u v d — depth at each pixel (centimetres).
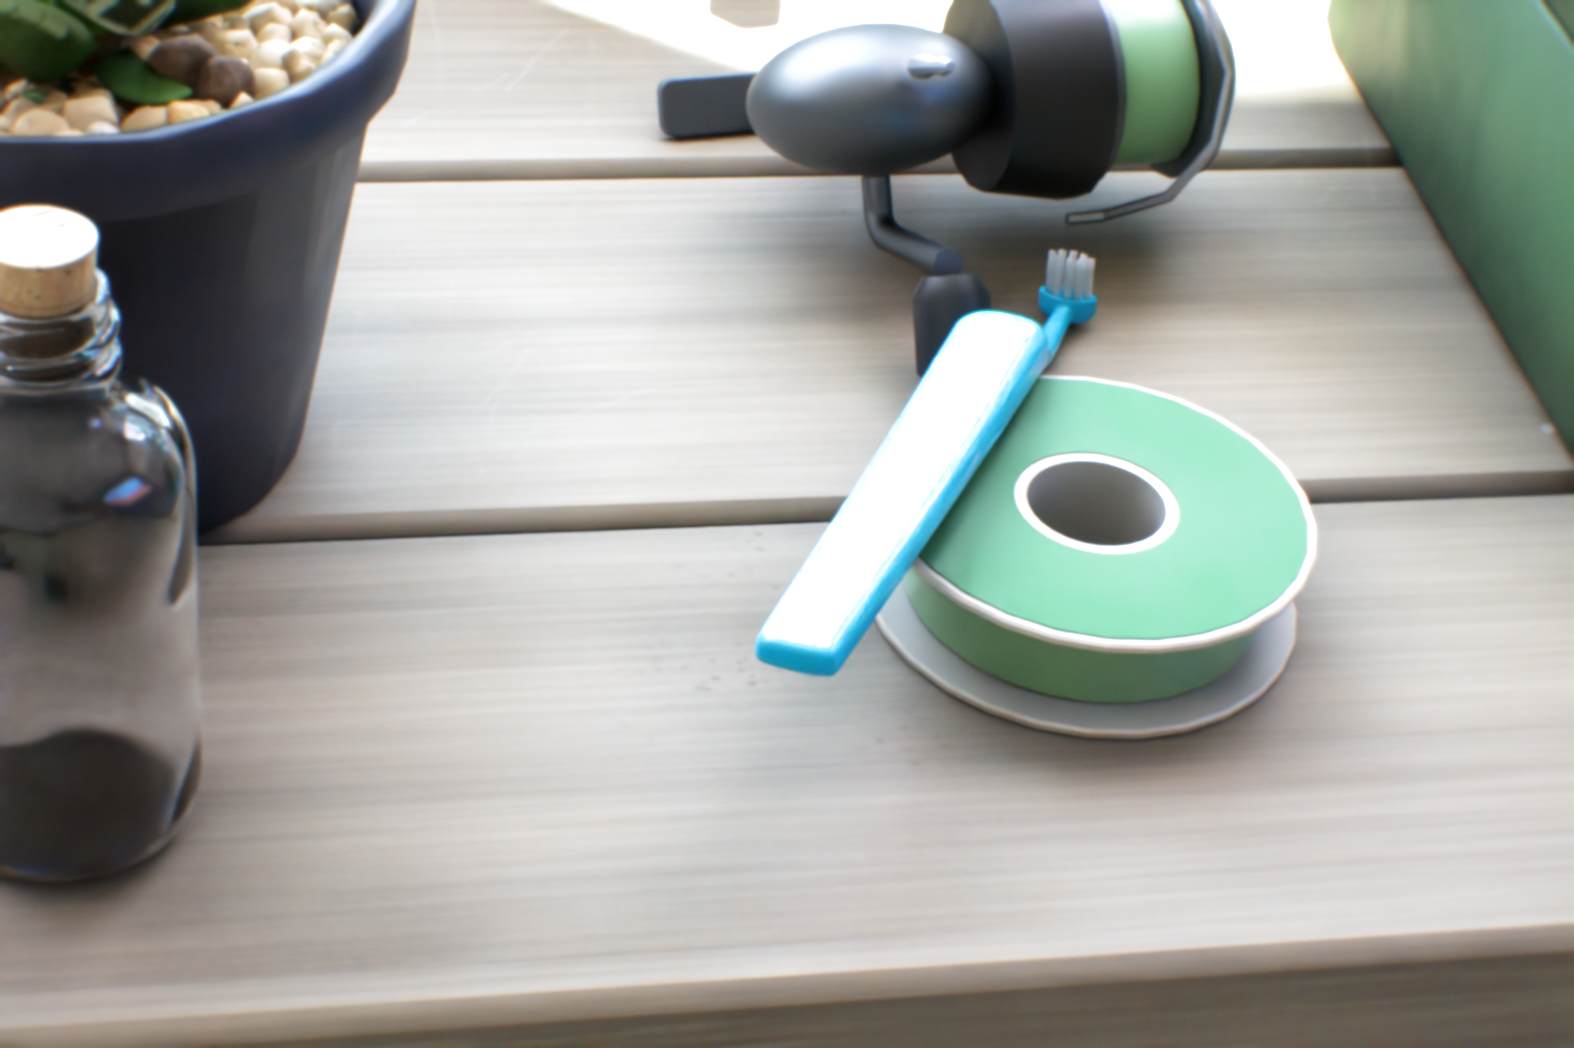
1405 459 58.2
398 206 61.8
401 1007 44.9
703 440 56.5
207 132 45.9
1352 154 67.2
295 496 54.1
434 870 47.1
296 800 48.0
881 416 57.6
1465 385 60.3
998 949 46.9
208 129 46.0
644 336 59.0
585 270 60.6
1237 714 51.8
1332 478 57.5
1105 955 47.0
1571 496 57.7
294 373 52.4
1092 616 50.2
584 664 51.2
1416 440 58.7
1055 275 60.1
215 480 52.0
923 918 47.3
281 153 47.2
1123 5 61.1
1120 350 60.2
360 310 58.8
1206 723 51.4
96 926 45.5
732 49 68.0
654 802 48.7
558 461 55.6
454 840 47.6
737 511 55.2
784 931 46.8
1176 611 50.5
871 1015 46.5
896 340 59.7
